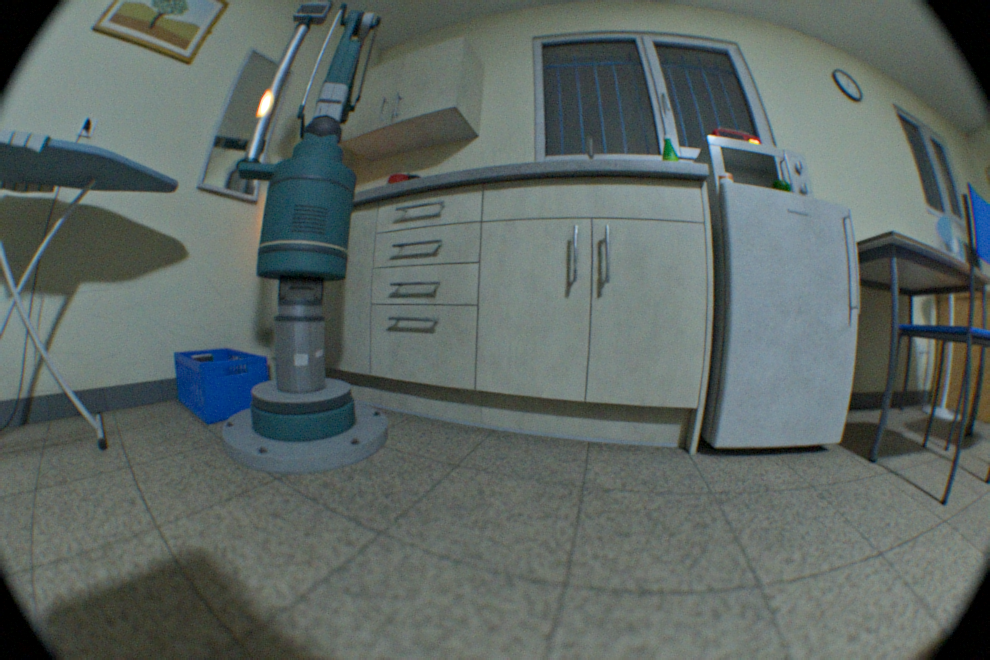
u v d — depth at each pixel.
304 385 0.796
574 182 0.886
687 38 1.089
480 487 0.674
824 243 0.575
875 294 0.833
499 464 0.800
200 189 0.918
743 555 0.340
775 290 0.657
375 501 0.572
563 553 0.441
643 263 0.835
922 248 0.287
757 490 0.530
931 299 0.573
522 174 0.906
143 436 0.527
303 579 0.313
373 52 1.739
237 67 0.839
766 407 0.676
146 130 0.544
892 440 0.474
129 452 0.420
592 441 0.964
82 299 0.446
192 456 0.545
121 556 0.153
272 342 1.406
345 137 1.505
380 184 1.800
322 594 0.296
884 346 0.811
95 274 0.496
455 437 0.982
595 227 0.875
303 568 0.336
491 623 0.292
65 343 0.372
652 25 1.147
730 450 0.786
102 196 0.450
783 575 0.253
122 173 0.402
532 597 0.342
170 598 0.156
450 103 1.272
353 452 0.726
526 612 0.313
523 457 0.848
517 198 0.949
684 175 0.749
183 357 0.815
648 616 0.275
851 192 0.840
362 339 1.176
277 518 0.439
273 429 0.687
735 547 0.367
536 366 0.954
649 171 0.775
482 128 1.559
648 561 0.392
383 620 0.276
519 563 0.420
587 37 1.323
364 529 0.473
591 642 0.249
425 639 0.256
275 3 0.805
